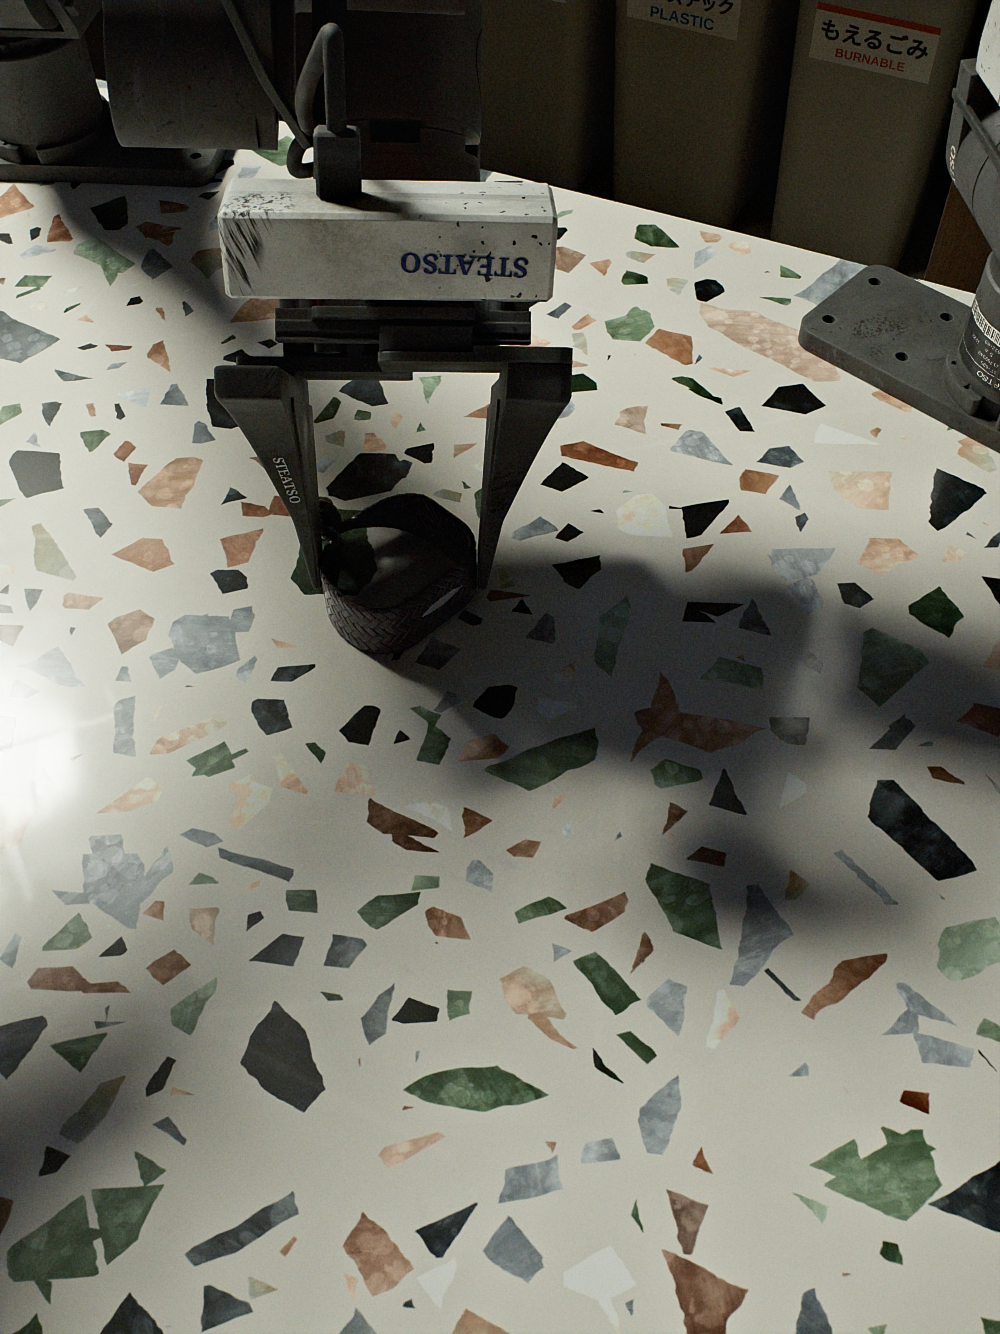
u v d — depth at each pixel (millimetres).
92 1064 390
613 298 620
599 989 404
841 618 496
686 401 574
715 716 468
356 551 520
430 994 404
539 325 608
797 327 606
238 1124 379
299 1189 367
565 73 1868
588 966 409
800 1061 389
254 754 460
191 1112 381
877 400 574
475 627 495
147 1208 364
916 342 582
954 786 449
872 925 417
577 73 1870
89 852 436
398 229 335
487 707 472
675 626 494
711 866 431
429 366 413
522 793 449
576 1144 375
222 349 600
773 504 534
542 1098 383
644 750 460
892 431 561
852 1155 372
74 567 516
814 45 1666
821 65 1683
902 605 500
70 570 515
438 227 335
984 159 472
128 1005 402
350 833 440
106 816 445
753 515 530
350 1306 348
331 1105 382
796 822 441
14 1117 380
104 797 449
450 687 478
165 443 560
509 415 413
